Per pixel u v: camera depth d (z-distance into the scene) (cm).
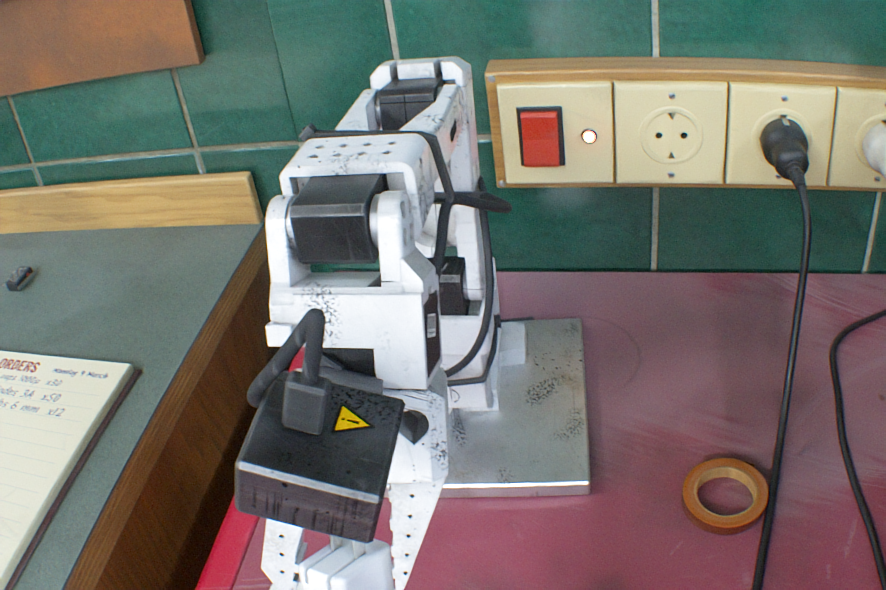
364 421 23.7
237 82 65.9
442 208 34.5
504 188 67.4
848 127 53.9
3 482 48.8
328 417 23.6
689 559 46.2
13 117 72.0
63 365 58.4
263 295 73.7
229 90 66.5
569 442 53.7
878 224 62.0
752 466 49.9
